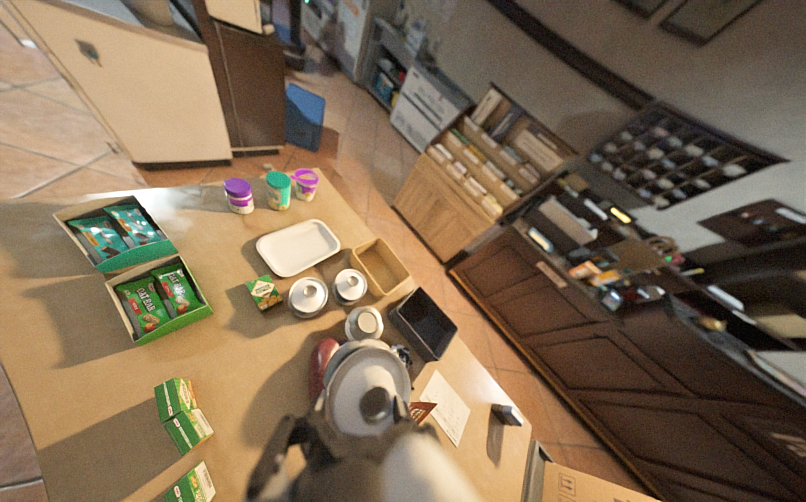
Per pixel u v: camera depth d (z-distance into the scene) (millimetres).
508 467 607
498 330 2095
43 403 383
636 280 2576
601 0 2338
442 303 1994
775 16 1986
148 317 456
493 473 583
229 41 1367
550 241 1646
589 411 1786
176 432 349
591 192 2810
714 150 2116
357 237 819
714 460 1455
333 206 854
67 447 370
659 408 1502
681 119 2292
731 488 1465
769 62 2037
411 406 459
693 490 1597
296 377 509
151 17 1155
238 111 1645
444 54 3302
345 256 749
